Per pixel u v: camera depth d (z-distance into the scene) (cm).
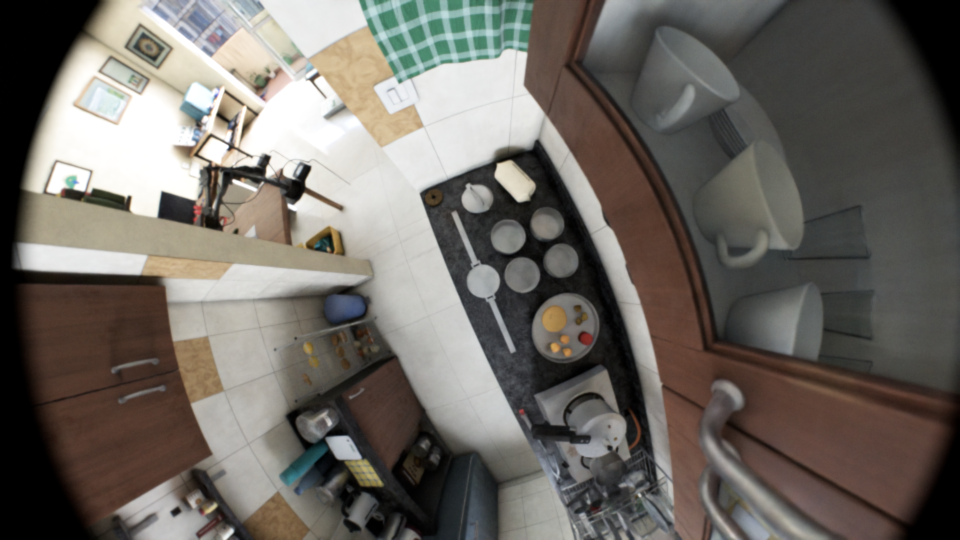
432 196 78.5
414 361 156.5
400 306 158.2
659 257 9.5
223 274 44.8
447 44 22.3
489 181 78.7
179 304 34.0
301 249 86.0
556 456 74.1
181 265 26.7
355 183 162.6
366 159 163.6
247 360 60.0
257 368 63.9
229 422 39.0
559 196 77.7
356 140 164.7
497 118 54.4
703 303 7.6
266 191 86.2
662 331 11.1
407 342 157.1
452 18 17.7
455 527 77.3
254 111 159.0
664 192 7.7
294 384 82.0
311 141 165.4
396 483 77.3
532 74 11.5
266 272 64.2
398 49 19.8
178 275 27.6
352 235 160.5
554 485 73.2
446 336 157.4
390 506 71.9
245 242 52.0
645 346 59.4
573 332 76.2
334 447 71.7
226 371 47.4
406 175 64.2
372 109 33.8
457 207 78.3
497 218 78.1
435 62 25.1
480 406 155.1
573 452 66.0
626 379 75.6
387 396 117.5
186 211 90.2
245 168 72.2
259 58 131.5
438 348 157.0
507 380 75.7
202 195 107.6
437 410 154.8
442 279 159.2
